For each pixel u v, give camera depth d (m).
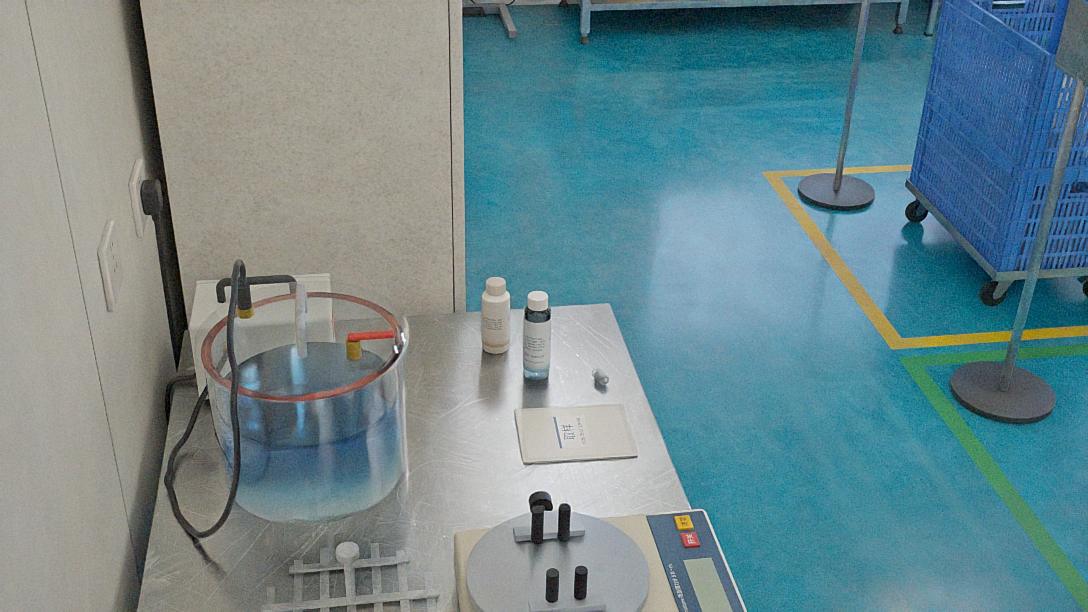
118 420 1.506
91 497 1.336
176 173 1.809
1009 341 3.421
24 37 1.177
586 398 1.761
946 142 3.743
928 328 3.471
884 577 2.605
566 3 5.943
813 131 4.680
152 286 1.814
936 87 3.788
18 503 1.060
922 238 3.942
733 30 5.692
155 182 1.720
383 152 1.843
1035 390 3.185
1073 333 3.463
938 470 2.920
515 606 1.290
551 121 4.712
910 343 3.400
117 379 1.516
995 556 2.668
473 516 1.537
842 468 2.919
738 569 2.616
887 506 2.803
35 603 1.093
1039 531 2.740
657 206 4.101
